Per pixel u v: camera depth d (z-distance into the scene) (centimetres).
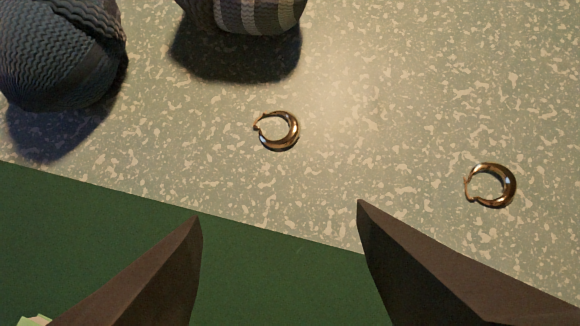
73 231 17.5
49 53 15.6
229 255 16.8
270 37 21.3
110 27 17.9
